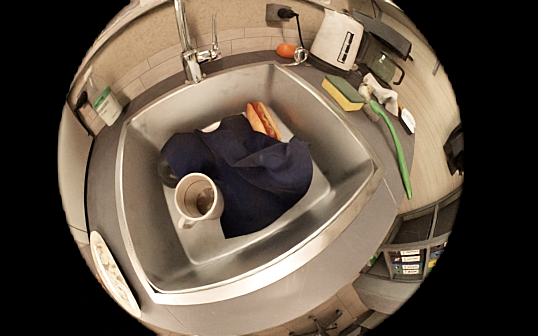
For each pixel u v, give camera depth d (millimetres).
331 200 205
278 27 290
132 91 208
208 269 149
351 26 139
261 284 90
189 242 223
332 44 218
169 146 248
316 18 266
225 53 305
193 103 270
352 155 204
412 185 394
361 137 185
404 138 214
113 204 103
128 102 221
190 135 280
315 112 248
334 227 120
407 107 318
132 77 176
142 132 227
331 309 448
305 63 314
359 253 102
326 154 274
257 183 258
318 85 251
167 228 202
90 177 105
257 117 330
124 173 138
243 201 277
